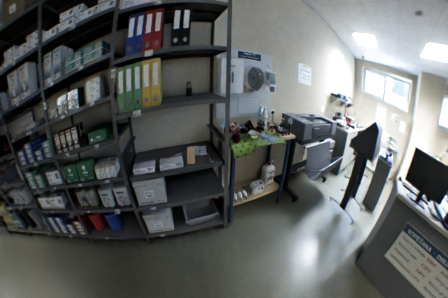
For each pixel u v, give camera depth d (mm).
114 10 549
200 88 1554
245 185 2057
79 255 718
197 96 1311
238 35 1487
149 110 972
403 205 416
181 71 1403
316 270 1042
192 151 1349
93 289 535
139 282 889
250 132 1539
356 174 1395
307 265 1134
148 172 1151
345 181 2349
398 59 1002
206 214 1714
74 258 639
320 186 2316
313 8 1631
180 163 1254
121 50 1002
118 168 1071
